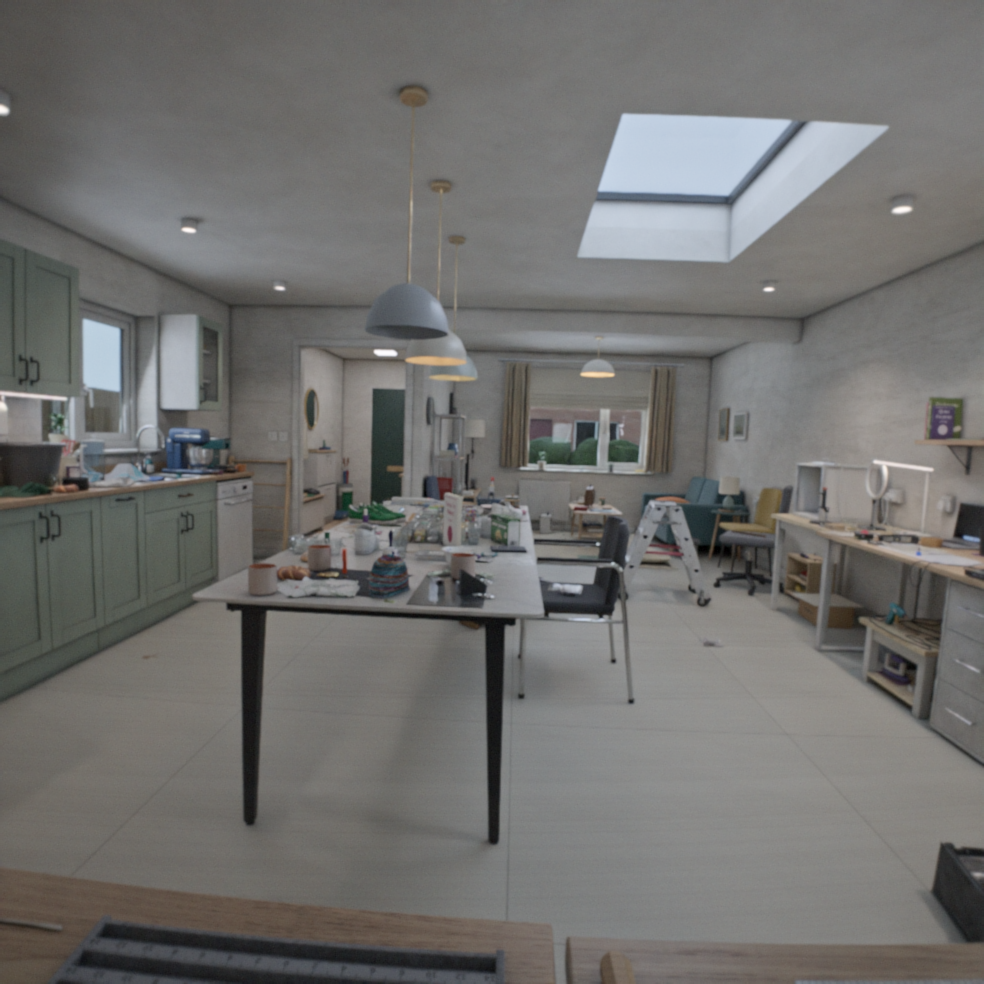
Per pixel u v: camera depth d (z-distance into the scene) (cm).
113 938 41.9
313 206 322.8
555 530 852.7
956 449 346.9
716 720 272.3
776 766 232.2
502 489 852.7
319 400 860.2
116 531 335.6
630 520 847.1
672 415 813.2
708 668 337.6
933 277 369.5
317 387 849.1
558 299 522.9
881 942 144.4
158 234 371.1
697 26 169.3
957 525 337.4
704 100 208.2
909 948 43.3
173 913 45.4
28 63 190.1
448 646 362.6
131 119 229.7
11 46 180.4
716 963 42.5
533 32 176.0
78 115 225.5
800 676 327.5
